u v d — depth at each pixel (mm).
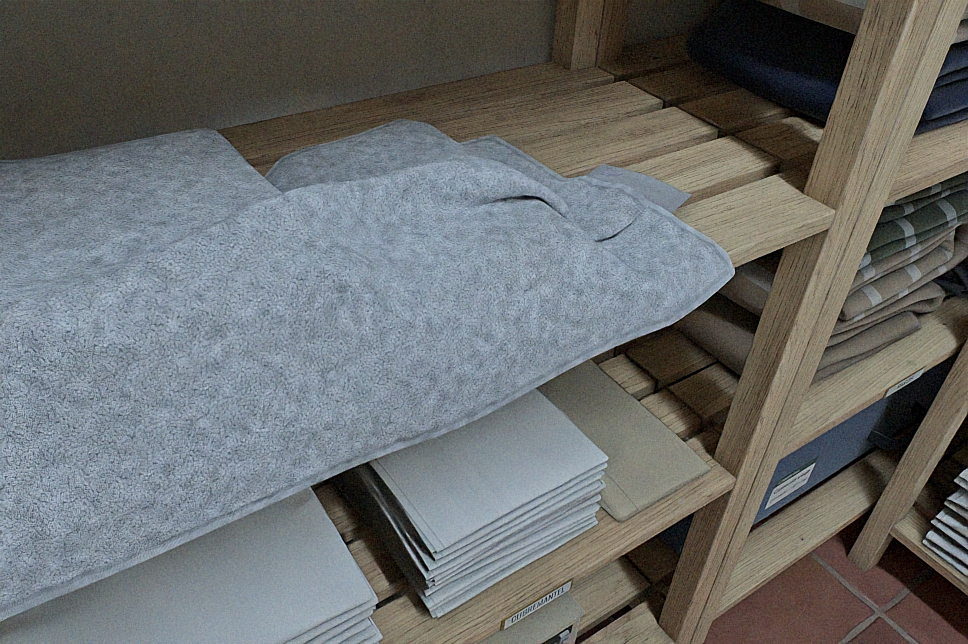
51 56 711
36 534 421
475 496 793
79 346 409
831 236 763
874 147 716
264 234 474
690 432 1059
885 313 1132
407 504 782
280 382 476
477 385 561
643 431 1026
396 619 808
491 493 797
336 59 869
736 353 1098
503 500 791
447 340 533
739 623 1401
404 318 510
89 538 438
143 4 730
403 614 813
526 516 806
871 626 1409
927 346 1206
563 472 825
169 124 803
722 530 1048
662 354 1161
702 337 1141
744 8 987
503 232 589
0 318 399
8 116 717
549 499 822
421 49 922
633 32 1099
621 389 1089
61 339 407
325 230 505
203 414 455
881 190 771
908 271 1114
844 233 776
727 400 1090
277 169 666
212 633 653
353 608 697
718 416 1082
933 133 897
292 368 478
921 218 1033
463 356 545
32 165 557
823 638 1386
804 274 797
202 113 817
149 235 489
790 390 920
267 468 488
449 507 780
